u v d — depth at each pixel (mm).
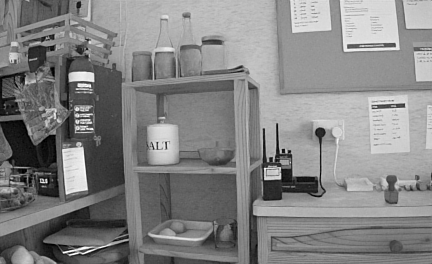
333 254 859
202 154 1005
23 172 1278
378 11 1095
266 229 903
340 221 847
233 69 972
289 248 896
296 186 1025
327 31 1152
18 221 807
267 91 1229
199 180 1314
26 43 1186
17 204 867
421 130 1081
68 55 1096
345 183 1059
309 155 1195
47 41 1095
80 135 999
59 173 1005
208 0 1280
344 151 1160
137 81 1027
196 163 1093
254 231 1200
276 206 874
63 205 996
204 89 1170
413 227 804
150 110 1363
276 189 935
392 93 1106
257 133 1185
